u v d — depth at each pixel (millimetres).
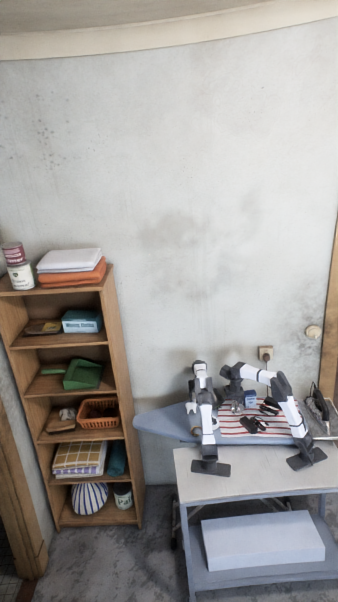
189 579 2144
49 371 2295
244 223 2049
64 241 2141
